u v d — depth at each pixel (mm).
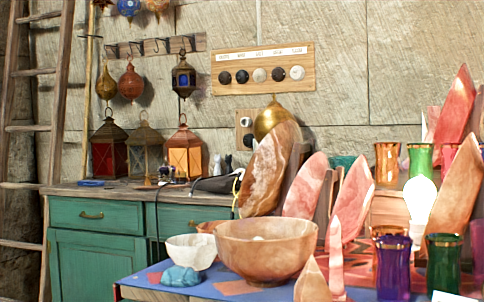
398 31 1954
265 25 2206
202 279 893
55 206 2249
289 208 1038
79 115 2739
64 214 2228
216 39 2320
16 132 2815
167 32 2442
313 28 2110
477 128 1165
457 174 810
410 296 771
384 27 1978
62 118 2477
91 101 2688
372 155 2043
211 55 2328
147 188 2051
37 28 2836
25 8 2854
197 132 2408
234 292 824
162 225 1990
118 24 2566
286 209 1036
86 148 2547
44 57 2819
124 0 2347
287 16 2157
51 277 2293
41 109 2863
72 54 2725
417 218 1003
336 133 2108
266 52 2204
